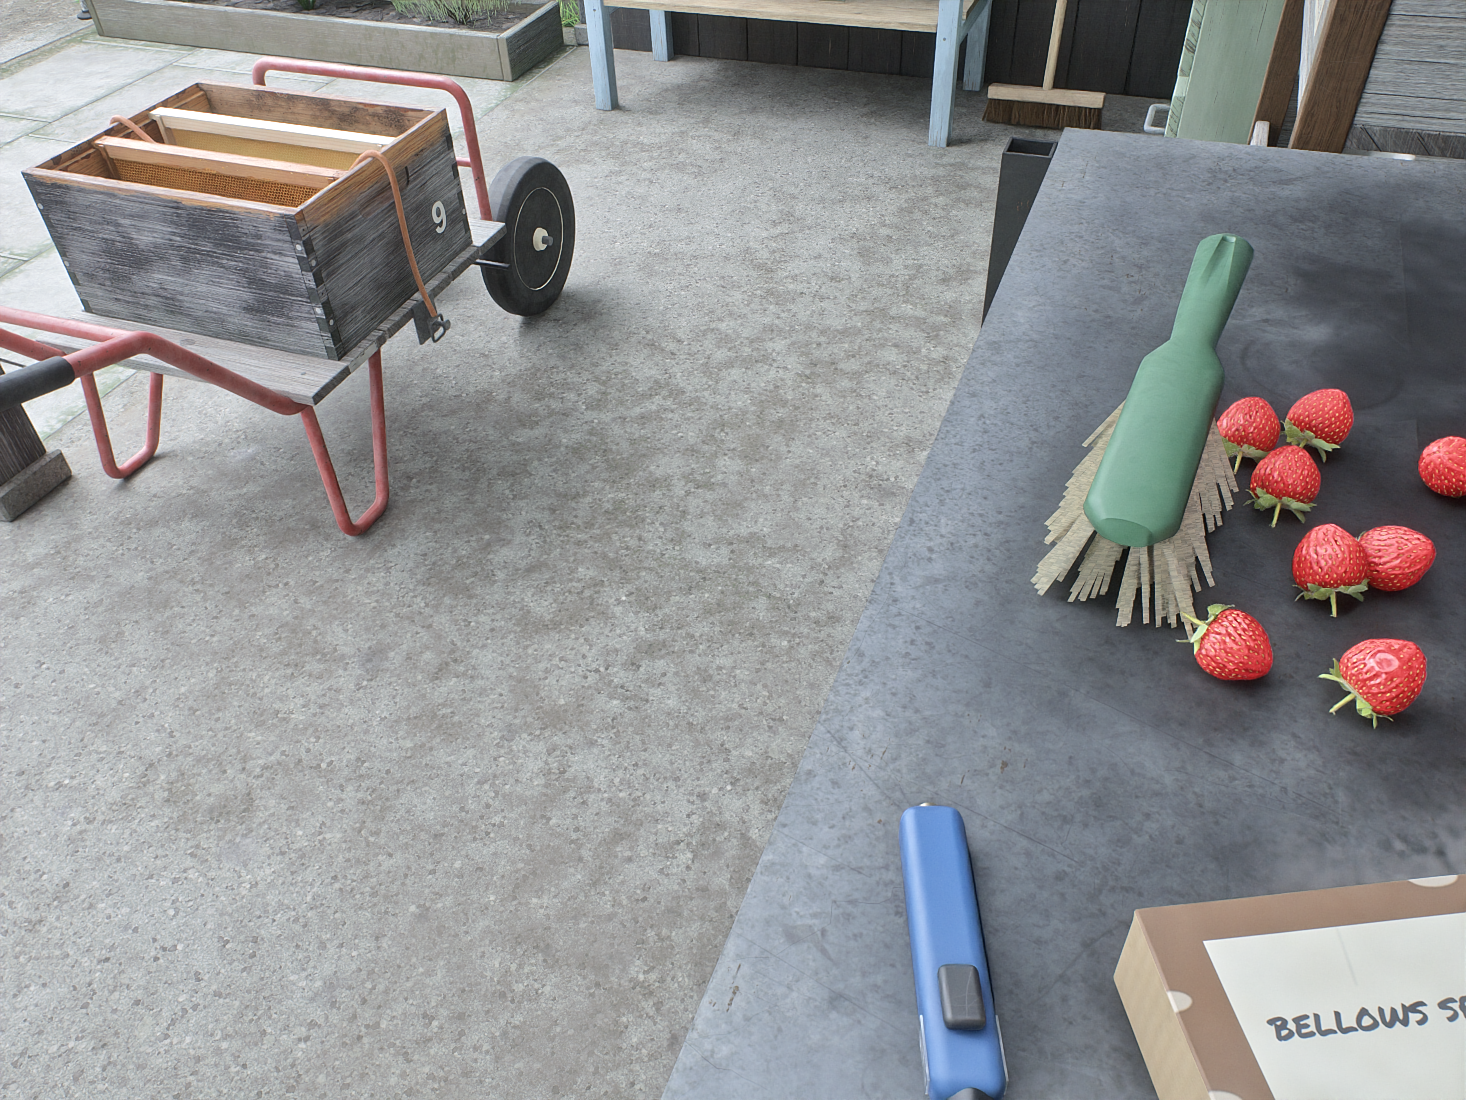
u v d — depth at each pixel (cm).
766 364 232.2
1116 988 42.0
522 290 238.6
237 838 152.1
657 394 225.7
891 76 346.9
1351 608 55.7
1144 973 38.6
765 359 233.6
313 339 181.2
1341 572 54.0
